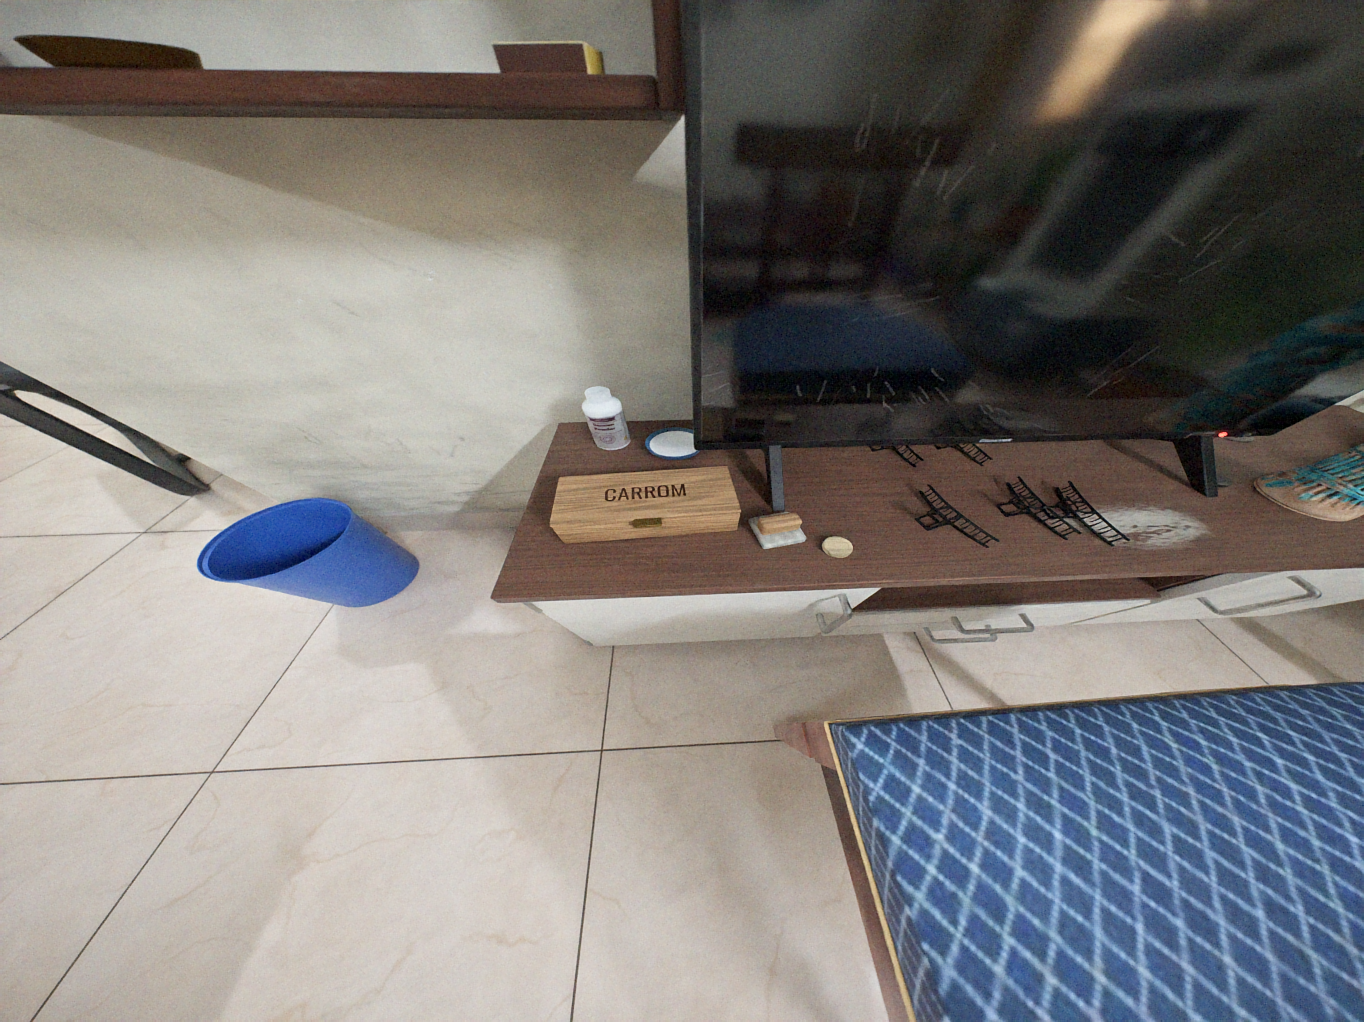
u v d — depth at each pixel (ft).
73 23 0.887
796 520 1.295
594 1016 1.418
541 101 0.696
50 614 2.601
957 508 1.477
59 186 1.143
